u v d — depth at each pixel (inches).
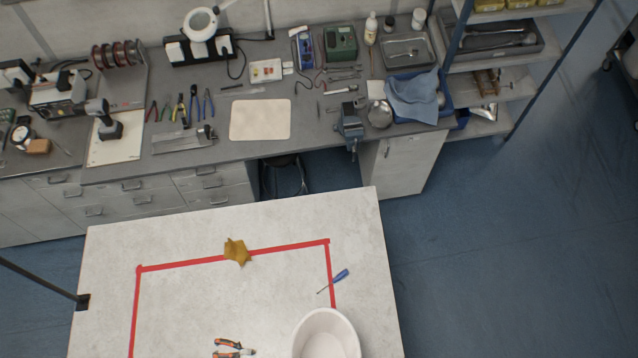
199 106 79.26
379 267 65.11
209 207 90.67
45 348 90.35
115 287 63.24
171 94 80.56
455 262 100.30
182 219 68.48
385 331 60.75
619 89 125.73
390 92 78.23
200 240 66.86
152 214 88.45
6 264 45.71
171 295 62.81
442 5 91.42
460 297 96.48
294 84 81.84
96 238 66.81
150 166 73.21
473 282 98.10
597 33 136.72
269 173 111.00
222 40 78.48
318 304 62.46
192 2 79.51
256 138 75.95
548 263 100.29
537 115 120.67
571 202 107.87
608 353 90.82
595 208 107.13
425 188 109.37
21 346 90.41
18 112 78.49
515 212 106.43
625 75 120.06
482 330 93.12
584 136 117.49
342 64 84.32
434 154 88.81
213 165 74.34
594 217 105.95
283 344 59.82
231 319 61.33
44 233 94.92
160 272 64.40
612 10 142.18
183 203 86.89
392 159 87.33
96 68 83.57
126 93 79.54
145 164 73.39
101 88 80.09
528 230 104.19
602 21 139.46
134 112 78.30
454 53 81.60
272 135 76.27
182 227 67.84
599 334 92.70
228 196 87.90
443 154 114.19
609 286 97.74
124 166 73.17
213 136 72.90
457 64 86.29
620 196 108.80
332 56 82.99
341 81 82.28
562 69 129.03
